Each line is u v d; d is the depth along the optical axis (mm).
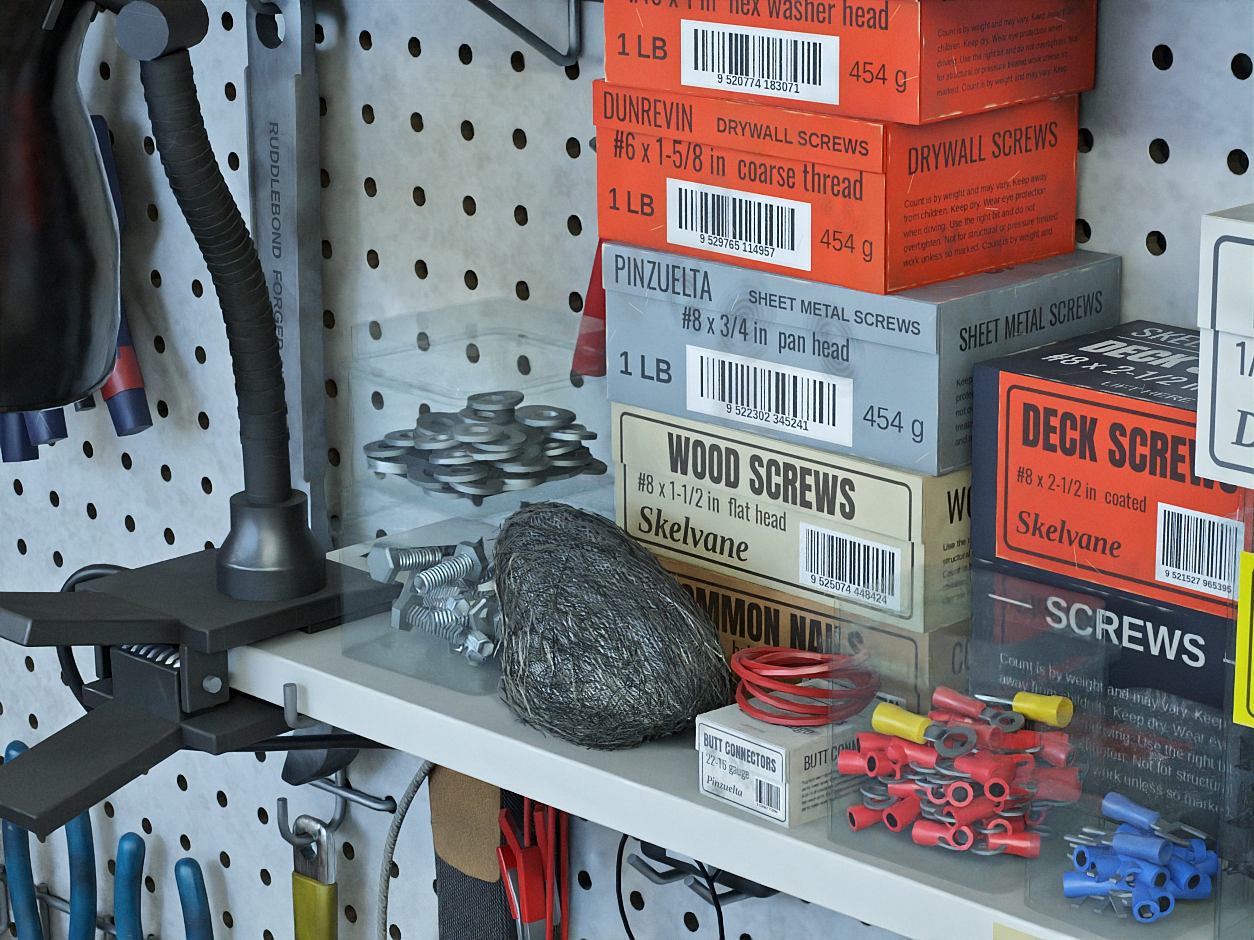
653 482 901
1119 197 869
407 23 1064
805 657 845
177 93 901
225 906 1246
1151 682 798
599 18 999
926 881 781
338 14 1089
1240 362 700
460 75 1051
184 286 1184
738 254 859
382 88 1080
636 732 865
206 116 1153
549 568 865
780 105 837
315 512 1120
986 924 767
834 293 834
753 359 861
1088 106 870
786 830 814
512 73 1033
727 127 850
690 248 872
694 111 859
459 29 1047
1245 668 719
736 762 824
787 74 833
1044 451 807
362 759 1164
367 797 1160
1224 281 697
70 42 898
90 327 921
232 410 1178
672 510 897
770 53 836
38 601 940
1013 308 835
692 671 840
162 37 889
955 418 825
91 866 1286
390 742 920
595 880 1084
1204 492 773
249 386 955
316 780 1178
